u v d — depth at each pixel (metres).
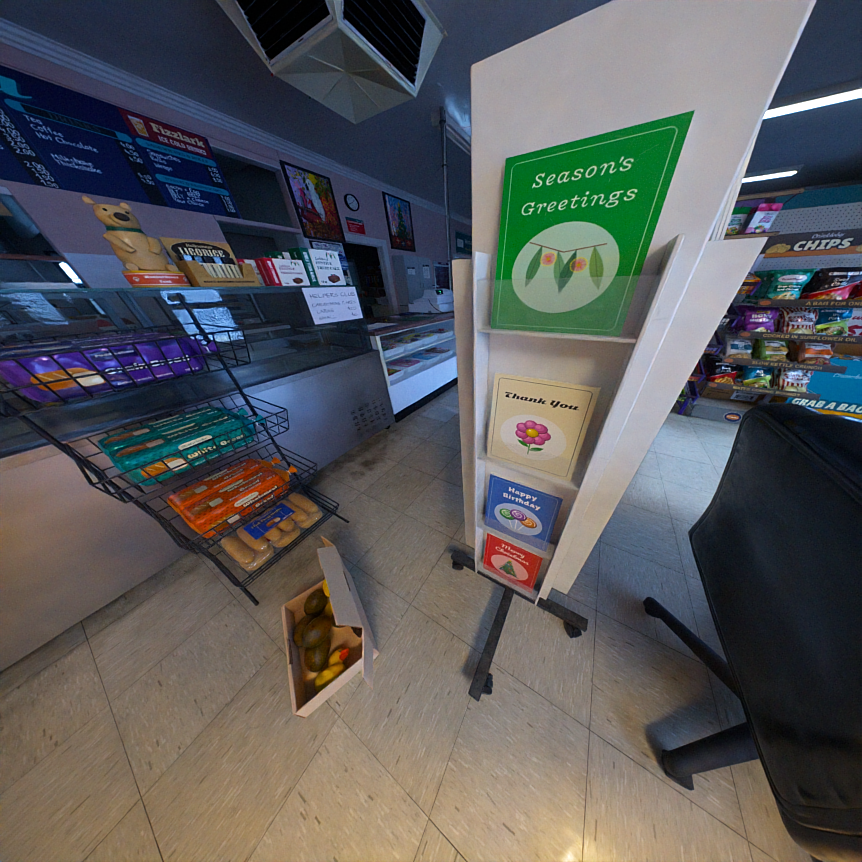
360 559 1.049
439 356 2.549
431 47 1.557
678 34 0.146
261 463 0.980
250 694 0.705
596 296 0.215
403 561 1.038
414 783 0.574
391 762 0.600
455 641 0.802
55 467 0.713
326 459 1.523
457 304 0.327
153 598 0.931
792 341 1.779
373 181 3.649
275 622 0.856
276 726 0.653
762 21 0.133
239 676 0.739
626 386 0.262
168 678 0.738
